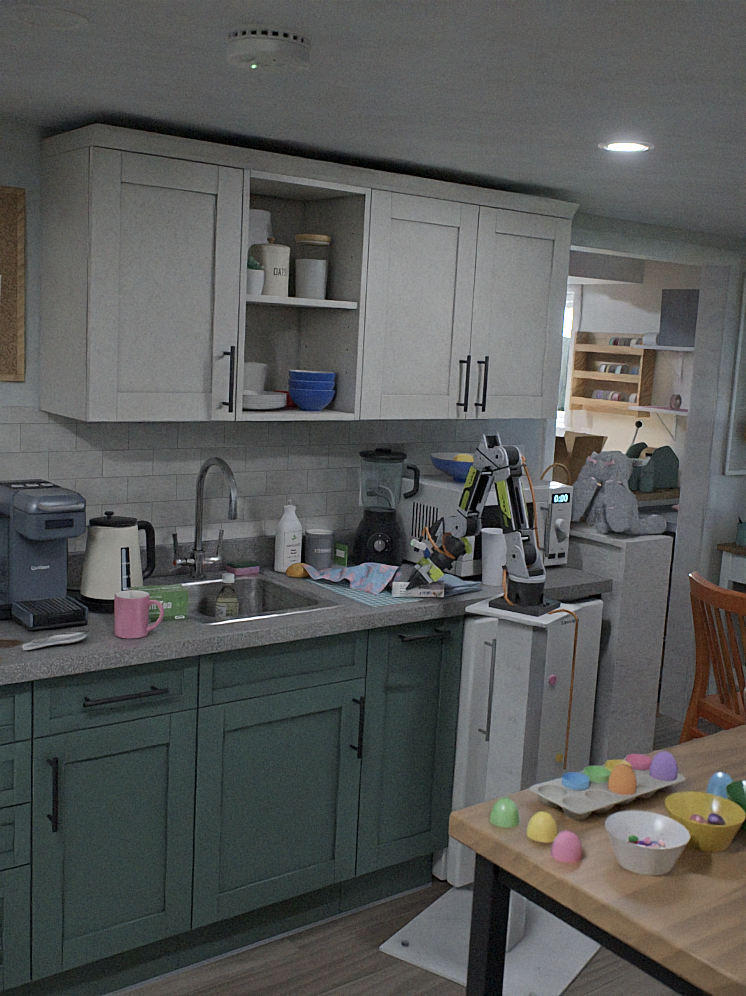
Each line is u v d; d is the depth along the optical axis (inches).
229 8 63.68
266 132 103.79
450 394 127.17
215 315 107.08
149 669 97.60
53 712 92.97
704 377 180.66
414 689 117.98
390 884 123.43
